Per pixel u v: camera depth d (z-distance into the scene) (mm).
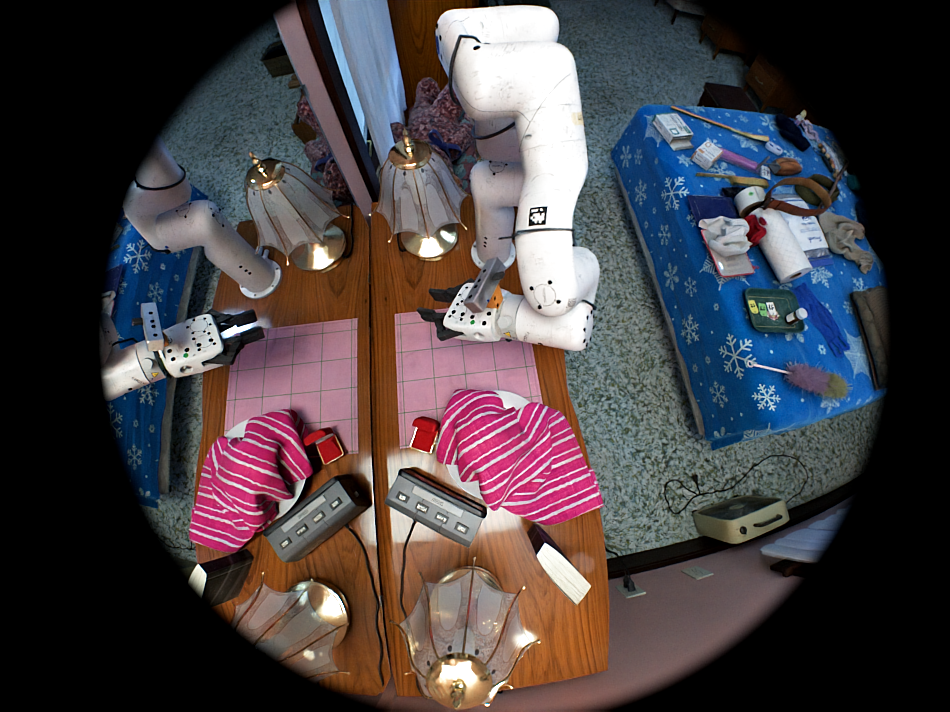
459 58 359
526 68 351
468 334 573
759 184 1311
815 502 1427
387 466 768
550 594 685
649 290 1865
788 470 1551
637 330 1783
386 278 932
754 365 1043
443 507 661
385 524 726
